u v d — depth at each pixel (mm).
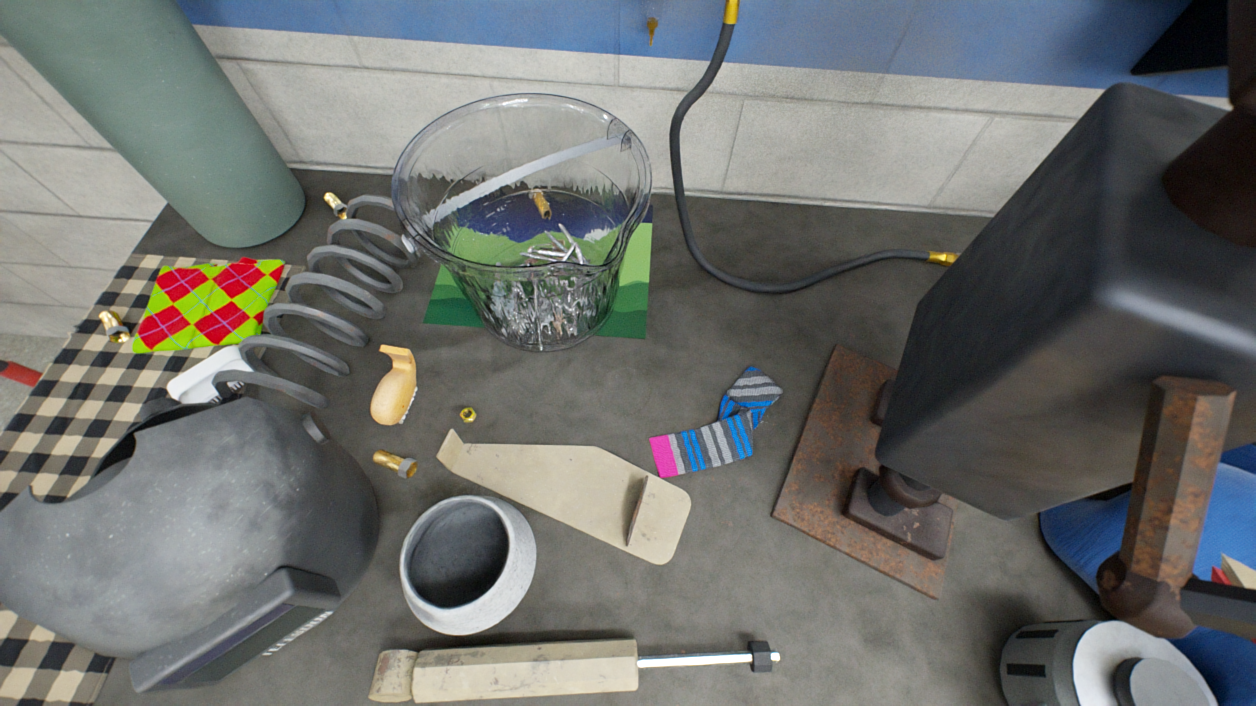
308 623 500
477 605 519
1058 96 799
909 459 491
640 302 859
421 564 603
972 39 734
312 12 756
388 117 903
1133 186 319
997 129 853
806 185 977
